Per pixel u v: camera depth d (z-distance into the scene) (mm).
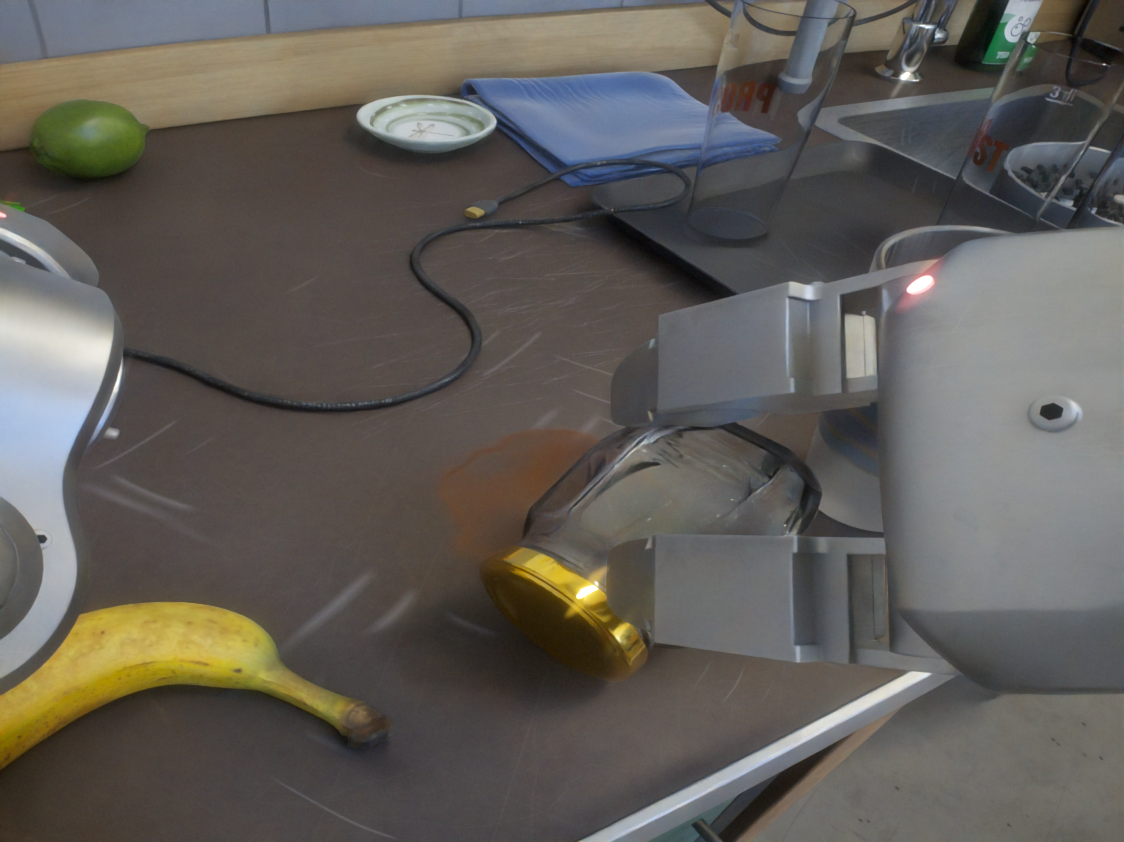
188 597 342
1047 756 1244
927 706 1300
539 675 328
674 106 759
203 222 564
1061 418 123
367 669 324
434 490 396
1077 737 1271
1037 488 126
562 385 463
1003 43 923
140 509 375
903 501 137
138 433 410
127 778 284
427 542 373
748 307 174
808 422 455
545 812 288
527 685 324
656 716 318
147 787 282
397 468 405
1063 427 123
